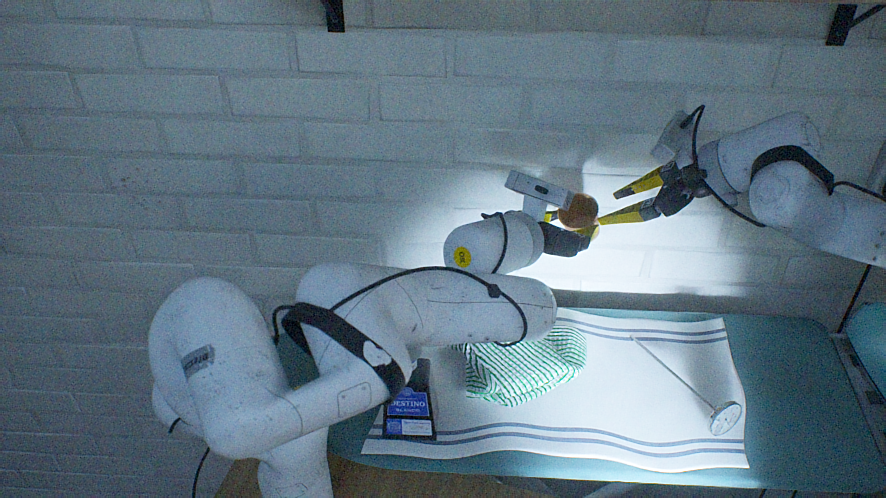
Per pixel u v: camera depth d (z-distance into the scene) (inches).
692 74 44.39
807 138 37.02
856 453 44.48
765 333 51.50
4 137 49.75
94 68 46.34
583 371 48.98
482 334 34.13
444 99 46.22
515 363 47.51
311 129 48.03
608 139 47.36
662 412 46.58
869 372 48.71
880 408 47.38
